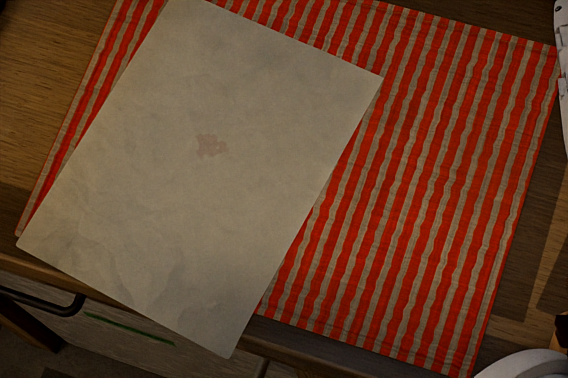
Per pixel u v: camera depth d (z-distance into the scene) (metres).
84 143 1.010
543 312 0.905
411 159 0.964
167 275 0.955
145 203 0.982
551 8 0.999
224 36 1.029
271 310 0.934
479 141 0.962
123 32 1.046
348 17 1.019
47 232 0.984
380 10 1.019
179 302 0.946
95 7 1.061
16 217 0.995
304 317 0.928
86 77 1.034
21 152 1.017
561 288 0.910
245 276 0.945
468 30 1.000
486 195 0.944
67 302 1.432
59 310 1.082
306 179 0.969
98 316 1.449
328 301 0.930
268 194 0.968
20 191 1.003
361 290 0.930
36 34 1.059
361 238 0.945
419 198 0.951
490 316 0.910
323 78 1.000
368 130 0.979
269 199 0.966
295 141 0.982
